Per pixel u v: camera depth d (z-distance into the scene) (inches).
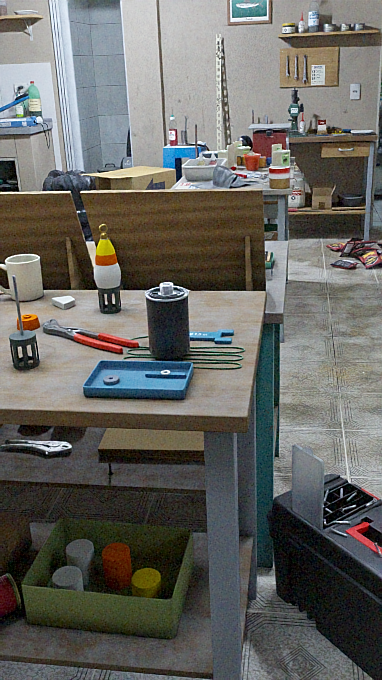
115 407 42.36
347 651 65.02
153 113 219.67
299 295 166.97
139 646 56.58
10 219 66.32
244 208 62.18
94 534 66.12
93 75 282.52
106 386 44.86
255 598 72.66
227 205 62.12
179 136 225.86
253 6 207.75
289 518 67.09
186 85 219.47
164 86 220.54
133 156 225.82
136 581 58.78
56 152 228.73
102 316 58.09
